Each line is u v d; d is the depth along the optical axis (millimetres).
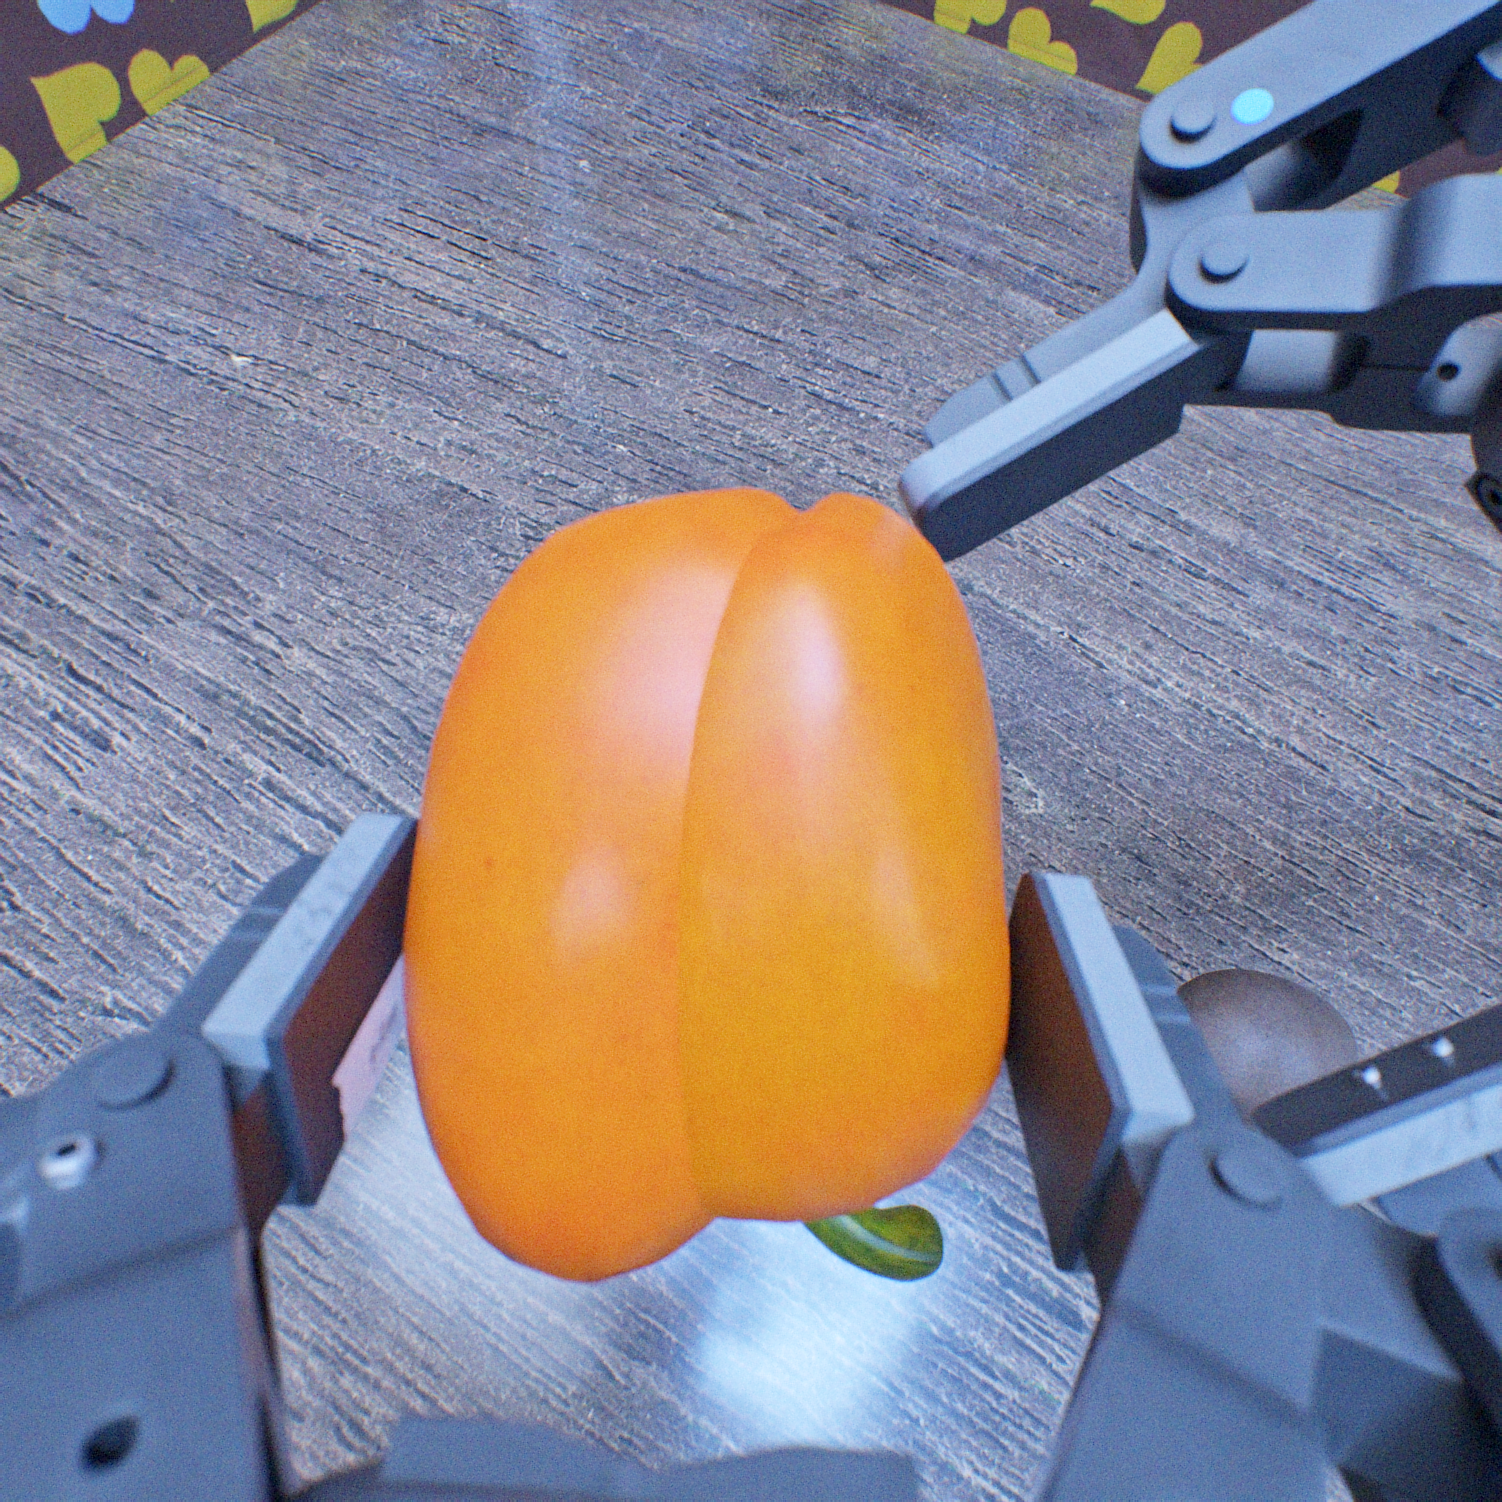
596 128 645
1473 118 123
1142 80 697
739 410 541
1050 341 126
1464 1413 70
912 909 93
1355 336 126
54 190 579
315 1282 340
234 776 423
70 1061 367
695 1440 328
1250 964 419
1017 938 116
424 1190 356
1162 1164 77
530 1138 96
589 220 603
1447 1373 69
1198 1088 91
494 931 95
